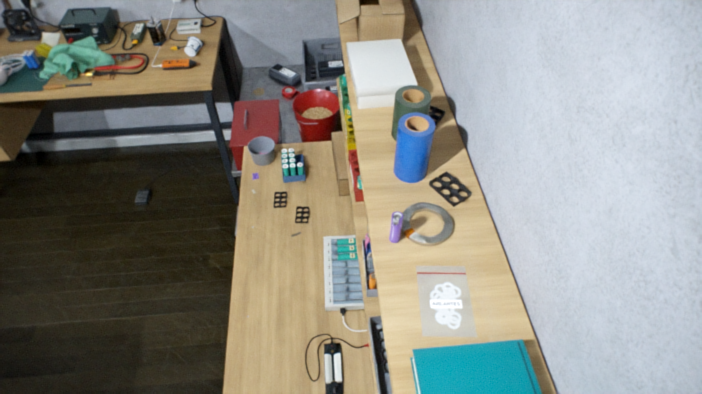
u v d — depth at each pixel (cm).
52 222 255.9
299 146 186.2
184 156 290.3
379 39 115.9
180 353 207.2
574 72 53.4
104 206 263.5
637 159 43.8
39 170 282.3
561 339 60.7
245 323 136.2
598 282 51.5
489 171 82.5
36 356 206.1
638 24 42.4
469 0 86.7
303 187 171.6
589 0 49.6
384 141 94.5
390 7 112.9
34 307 221.9
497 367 60.9
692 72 36.7
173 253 242.4
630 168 44.9
